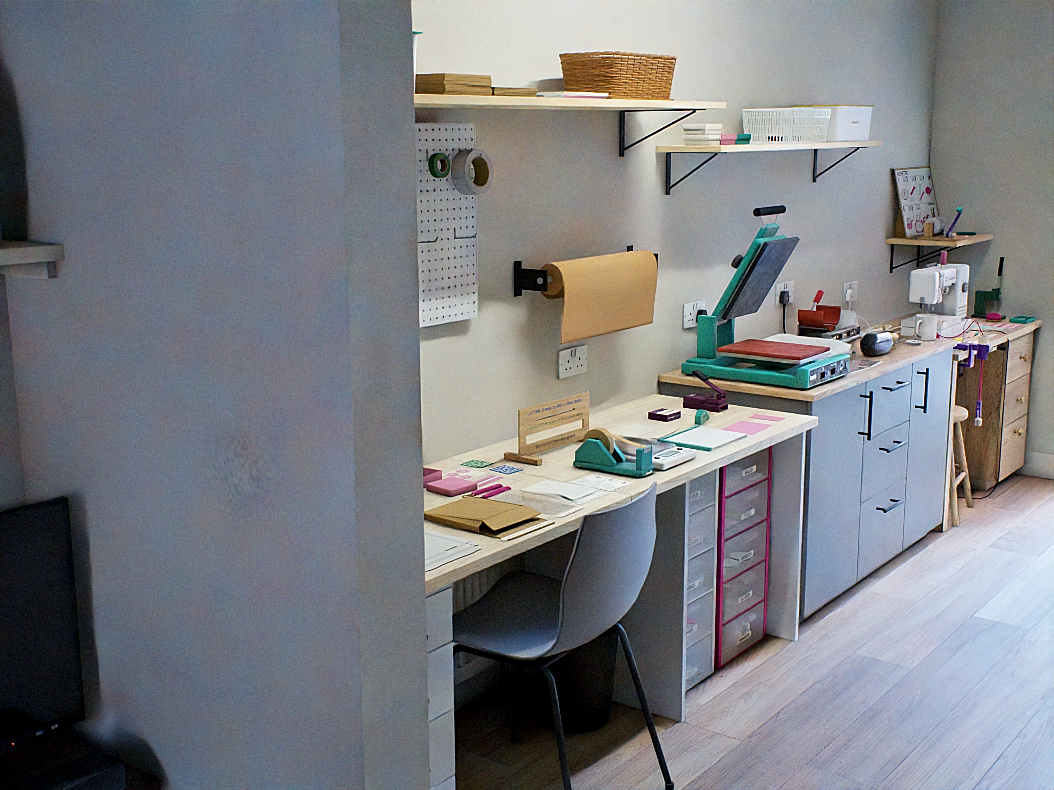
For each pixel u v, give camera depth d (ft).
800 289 16.672
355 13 5.808
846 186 17.436
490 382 11.683
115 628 7.663
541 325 12.209
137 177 6.814
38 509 7.316
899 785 10.422
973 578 15.173
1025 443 19.602
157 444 7.101
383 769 6.589
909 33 18.538
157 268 6.839
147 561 7.345
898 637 13.431
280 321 6.304
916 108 19.099
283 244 6.199
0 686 7.261
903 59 18.479
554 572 12.158
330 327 6.092
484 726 11.478
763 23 15.011
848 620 13.896
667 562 11.334
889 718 11.600
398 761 6.677
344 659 6.426
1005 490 18.831
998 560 15.798
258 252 6.320
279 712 6.821
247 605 6.840
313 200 6.020
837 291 17.616
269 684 6.835
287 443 6.423
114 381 7.253
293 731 6.774
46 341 7.611
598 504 9.867
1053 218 18.819
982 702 11.914
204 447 6.845
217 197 6.442
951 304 17.697
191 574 7.105
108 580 7.625
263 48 6.058
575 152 12.318
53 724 7.570
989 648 13.143
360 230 5.994
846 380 13.648
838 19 16.606
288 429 6.401
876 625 13.754
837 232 17.382
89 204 7.119
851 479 14.039
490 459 11.239
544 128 11.880
